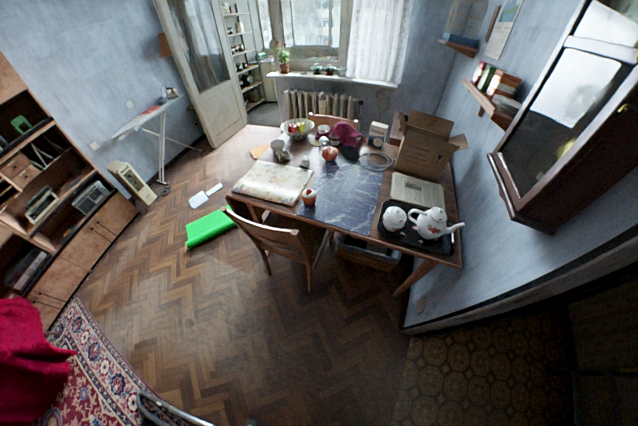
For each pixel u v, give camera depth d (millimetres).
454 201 883
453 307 673
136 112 1696
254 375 1024
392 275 1423
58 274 1061
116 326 1123
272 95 3489
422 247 728
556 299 316
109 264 1465
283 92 2136
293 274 1451
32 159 858
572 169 209
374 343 1138
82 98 1109
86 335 1030
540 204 288
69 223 1227
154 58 1604
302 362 1081
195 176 2224
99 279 1359
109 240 1539
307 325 1224
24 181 762
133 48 1338
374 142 1141
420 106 1782
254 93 3301
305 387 989
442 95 1588
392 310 1264
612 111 123
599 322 710
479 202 697
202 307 1281
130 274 1413
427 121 913
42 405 563
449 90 1376
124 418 741
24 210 871
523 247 402
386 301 1305
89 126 1268
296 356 1103
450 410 834
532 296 345
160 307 1257
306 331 1200
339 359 1088
